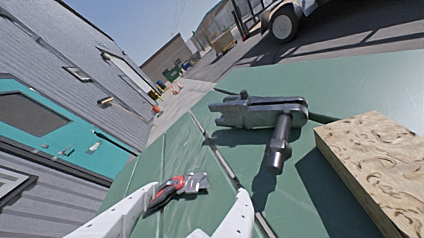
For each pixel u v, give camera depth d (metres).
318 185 0.109
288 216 0.107
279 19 1.911
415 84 0.116
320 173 0.114
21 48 1.987
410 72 0.125
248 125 0.197
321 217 0.095
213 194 0.166
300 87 0.205
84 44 4.371
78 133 1.685
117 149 2.052
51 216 1.001
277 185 0.128
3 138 1.074
